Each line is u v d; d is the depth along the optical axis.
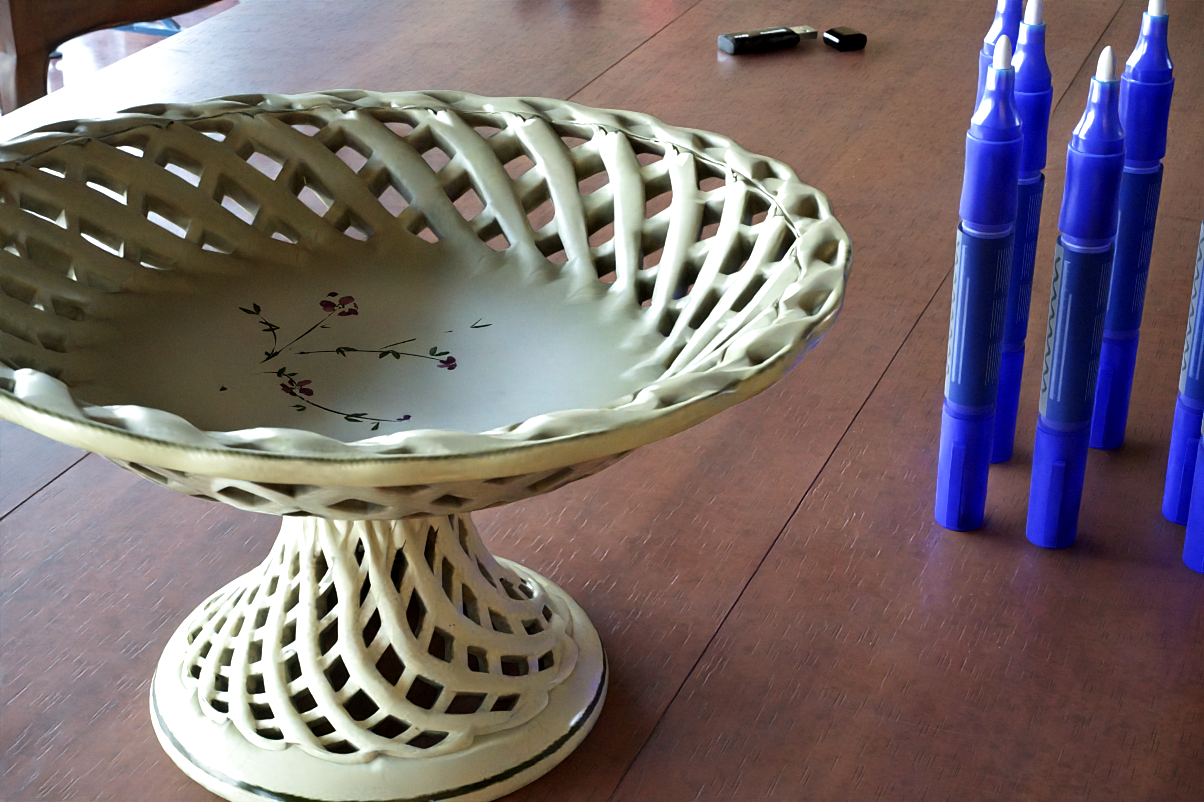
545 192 0.575
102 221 0.536
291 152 0.576
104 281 0.529
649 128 0.570
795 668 0.558
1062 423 0.595
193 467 0.389
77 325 0.503
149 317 0.522
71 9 2.939
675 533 0.624
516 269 0.560
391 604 0.508
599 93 1.020
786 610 0.584
